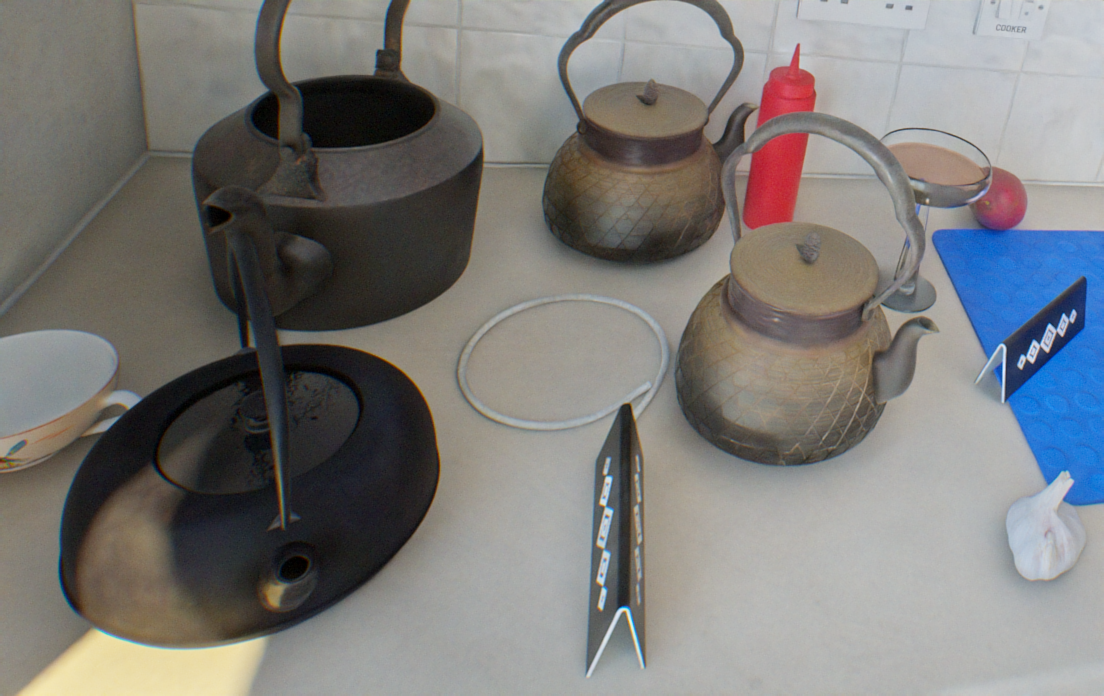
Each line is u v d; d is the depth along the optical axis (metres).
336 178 0.662
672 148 0.821
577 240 0.808
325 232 0.657
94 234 0.737
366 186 0.670
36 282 0.680
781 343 0.639
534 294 0.783
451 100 0.908
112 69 0.773
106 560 0.454
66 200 0.722
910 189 0.629
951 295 0.908
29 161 0.670
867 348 0.671
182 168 0.836
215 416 0.521
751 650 0.542
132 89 0.809
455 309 0.747
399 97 0.819
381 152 0.686
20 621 0.475
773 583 0.585
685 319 0.794
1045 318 0.821
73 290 0.681
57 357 0.588
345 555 0.497
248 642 0.489
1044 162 1.159
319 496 0.492
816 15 0.977
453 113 0.770
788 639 0.553
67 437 0.540
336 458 0.513
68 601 0.469
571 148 0.834
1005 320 0.883
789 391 0.632
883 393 0.670
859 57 1.022
